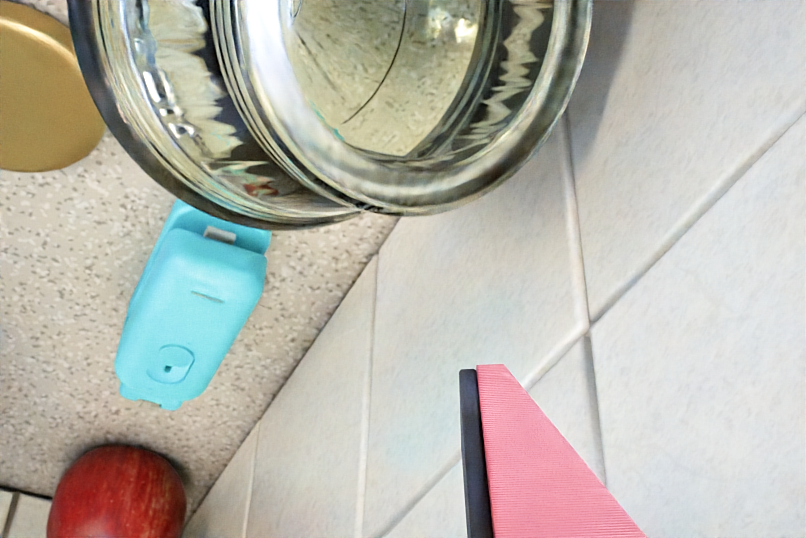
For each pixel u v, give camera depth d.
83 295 0.536
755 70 0.264
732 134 0.264
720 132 0.269
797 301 0.223
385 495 0.397
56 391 0.596
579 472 0.103
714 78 0.280
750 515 0.215
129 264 0.518
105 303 0.540
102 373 0.583
